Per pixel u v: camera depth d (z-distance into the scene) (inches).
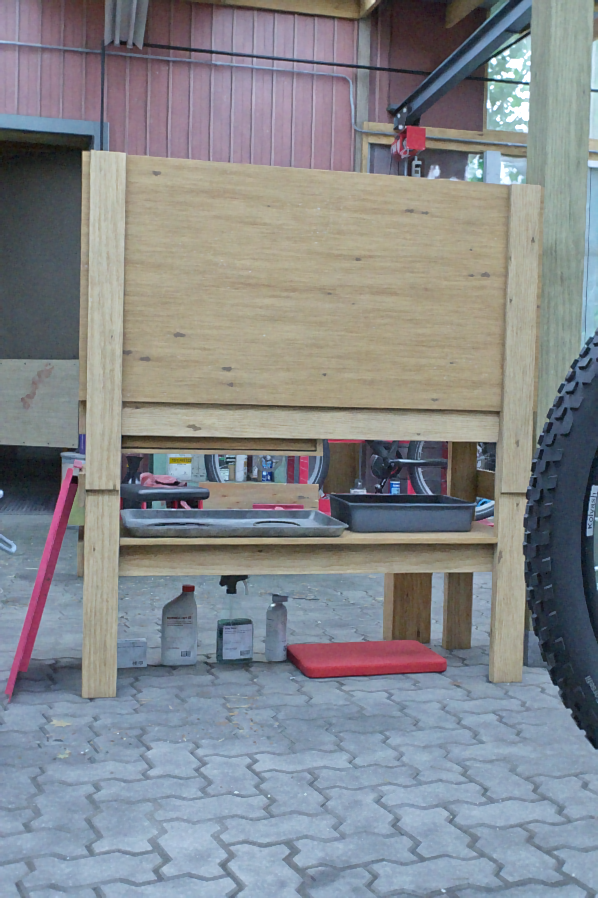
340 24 271.91
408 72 272.07
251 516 123.13
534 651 120.70
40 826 72.37
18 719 96.33
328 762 86.84
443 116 278.71
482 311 111.21
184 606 117.13
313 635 134.77
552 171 118.60
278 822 74.14
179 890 63.40
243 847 69.91
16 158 274.69
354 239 107.72
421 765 86.73
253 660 120.68
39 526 241.52
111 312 101.86
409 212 108.90
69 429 270.25
